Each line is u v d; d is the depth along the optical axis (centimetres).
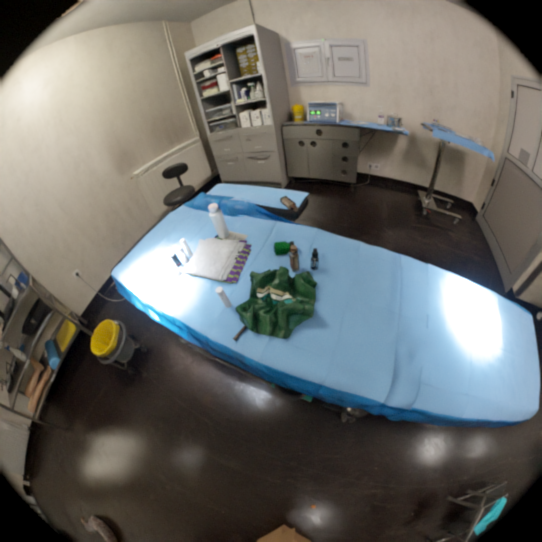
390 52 96.1
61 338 115.2
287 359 45.5
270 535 41.3
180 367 119.8
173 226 90.4
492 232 132.8
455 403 30.6
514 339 35.0
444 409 30.9
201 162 254.6
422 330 45.6
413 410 34.0
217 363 119.5
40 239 96.9
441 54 61.5
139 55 96.4
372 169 232.5
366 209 200.8
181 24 100.4
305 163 225.2
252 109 193.9
